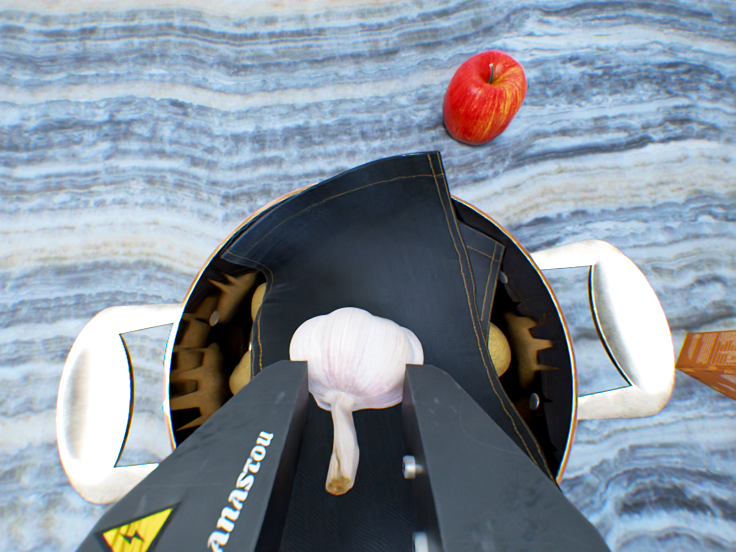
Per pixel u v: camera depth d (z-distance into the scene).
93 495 0.176
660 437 0.278
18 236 0.323
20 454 0.276
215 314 0.231
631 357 0.196
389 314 0.254
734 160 0.342
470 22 0.387
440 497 0.073
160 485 0.074
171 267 0.315
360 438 0.192
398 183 0.211
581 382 0.289
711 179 0.337
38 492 0.269
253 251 0.231
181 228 0.325
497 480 0.078
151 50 0.378
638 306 0.199
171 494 0.072
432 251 0.250
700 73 0.369
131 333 0.300
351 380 0.119
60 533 0.262
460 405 0.101
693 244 0.320
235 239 0.210
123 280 0.312
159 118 0.356
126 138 0.350
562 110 0.357
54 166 0.342
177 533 0.065
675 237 0.322
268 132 0.352
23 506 0.267
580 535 0.067
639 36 0.381
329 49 0.378
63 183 0.337
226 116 0.356
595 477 0.271
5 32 0.384
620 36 0.381
